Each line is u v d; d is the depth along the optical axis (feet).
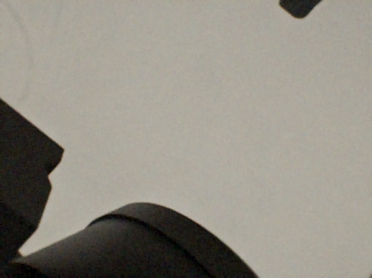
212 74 0.945
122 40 0.952
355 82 0.903
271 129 0.965
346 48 0.884
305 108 0.937
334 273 1.058
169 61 0.951
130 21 0.935
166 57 0.949
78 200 1.105
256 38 0.906
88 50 0.971
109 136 1.033
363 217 0.998
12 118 0.199
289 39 0.896
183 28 0.923
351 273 1.051
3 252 0.171
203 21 0.911
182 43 0.933
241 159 0.999
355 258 1.036
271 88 0.935
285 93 0.934
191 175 1.032
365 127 0.930
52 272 0.200
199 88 0.960
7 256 0.172
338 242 1.029
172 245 0.207
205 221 1.067
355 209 0.995
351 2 0.855
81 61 0.982
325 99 0.924
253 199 1.027
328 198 0.997
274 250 1.063
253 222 1.047
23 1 0.958
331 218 1.012
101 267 0.200
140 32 0.940
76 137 1.047
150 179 1.053
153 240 0.210
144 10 0.923
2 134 0.188
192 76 0.953
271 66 0.920
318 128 0.947
